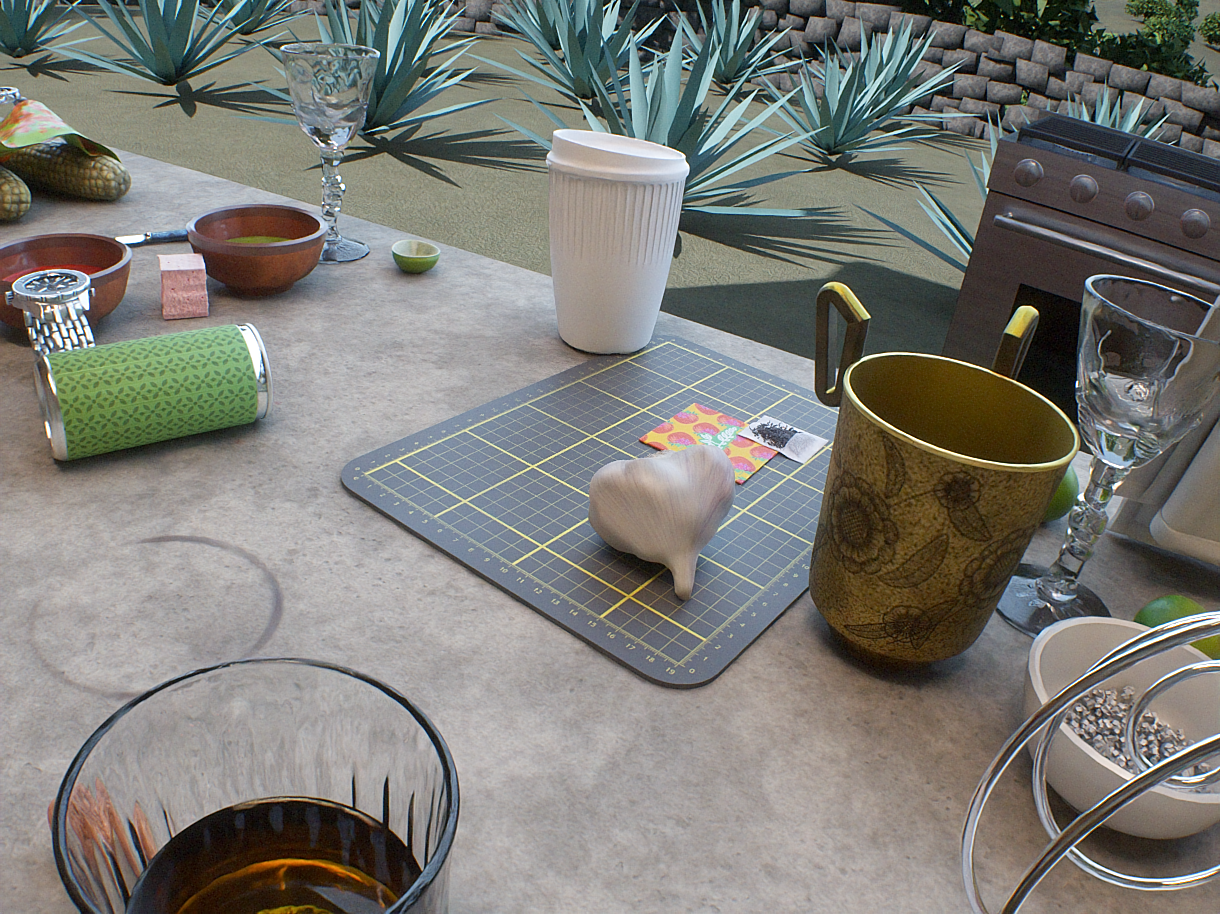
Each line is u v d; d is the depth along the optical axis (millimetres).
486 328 653
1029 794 337
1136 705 131
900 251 4408
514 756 327
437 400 551
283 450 481
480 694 351
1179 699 355
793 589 430
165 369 445
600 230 581
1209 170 1959
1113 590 467
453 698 348
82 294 476
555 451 512
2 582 362
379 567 409
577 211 581
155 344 451
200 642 352
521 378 591
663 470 407
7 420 469
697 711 358
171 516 419
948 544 339
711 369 635
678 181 585
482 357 611
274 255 622
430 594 398
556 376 594
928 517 336
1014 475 321
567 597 405
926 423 411
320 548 415
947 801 331
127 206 797
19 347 542
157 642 349
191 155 4358
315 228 679
